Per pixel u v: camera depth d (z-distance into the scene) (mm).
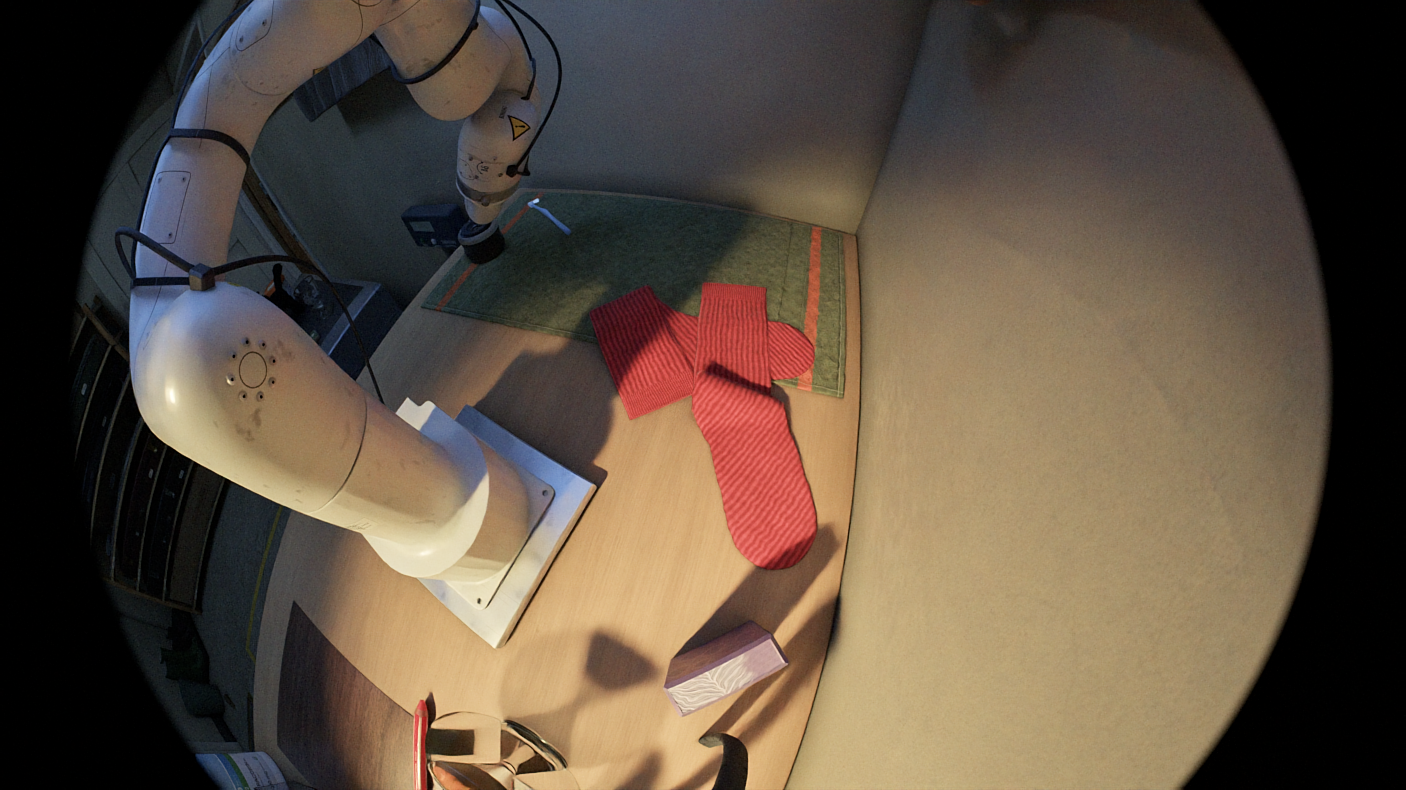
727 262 457
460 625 229
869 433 315
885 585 198
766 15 290
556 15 314
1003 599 97
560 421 338
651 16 314
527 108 268
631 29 333
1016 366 132
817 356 381
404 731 157
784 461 318
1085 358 87
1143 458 54
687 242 478
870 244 437
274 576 200
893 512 225
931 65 235
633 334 379
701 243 478
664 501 302
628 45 355
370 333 811
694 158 502
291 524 242
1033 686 60
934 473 187
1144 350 58
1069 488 84
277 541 843
